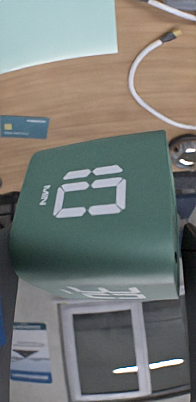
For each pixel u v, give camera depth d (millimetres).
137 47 289
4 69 291
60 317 2054
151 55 302
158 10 233
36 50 274
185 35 268
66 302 2022
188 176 1560
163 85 354
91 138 457
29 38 255
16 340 1877
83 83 341
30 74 311
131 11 235
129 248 70
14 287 88
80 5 221
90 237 74
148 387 1724
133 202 75
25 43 260
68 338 1970
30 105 365
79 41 271
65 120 408
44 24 239
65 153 96
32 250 80
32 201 88
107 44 280
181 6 211
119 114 408
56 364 1774
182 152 461
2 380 65
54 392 1647
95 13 234
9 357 75
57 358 1800
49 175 92
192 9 209
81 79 334
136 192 77
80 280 79
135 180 79
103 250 72
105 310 2068
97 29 257
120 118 417
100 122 422
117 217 75
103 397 1690
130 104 389
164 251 67
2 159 477
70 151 95
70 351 1913
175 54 299
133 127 440
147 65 318
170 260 67
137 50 293
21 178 548
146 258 69
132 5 227
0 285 75
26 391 1647
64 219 80
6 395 65
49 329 1921
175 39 275
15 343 1864
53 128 421
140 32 266
